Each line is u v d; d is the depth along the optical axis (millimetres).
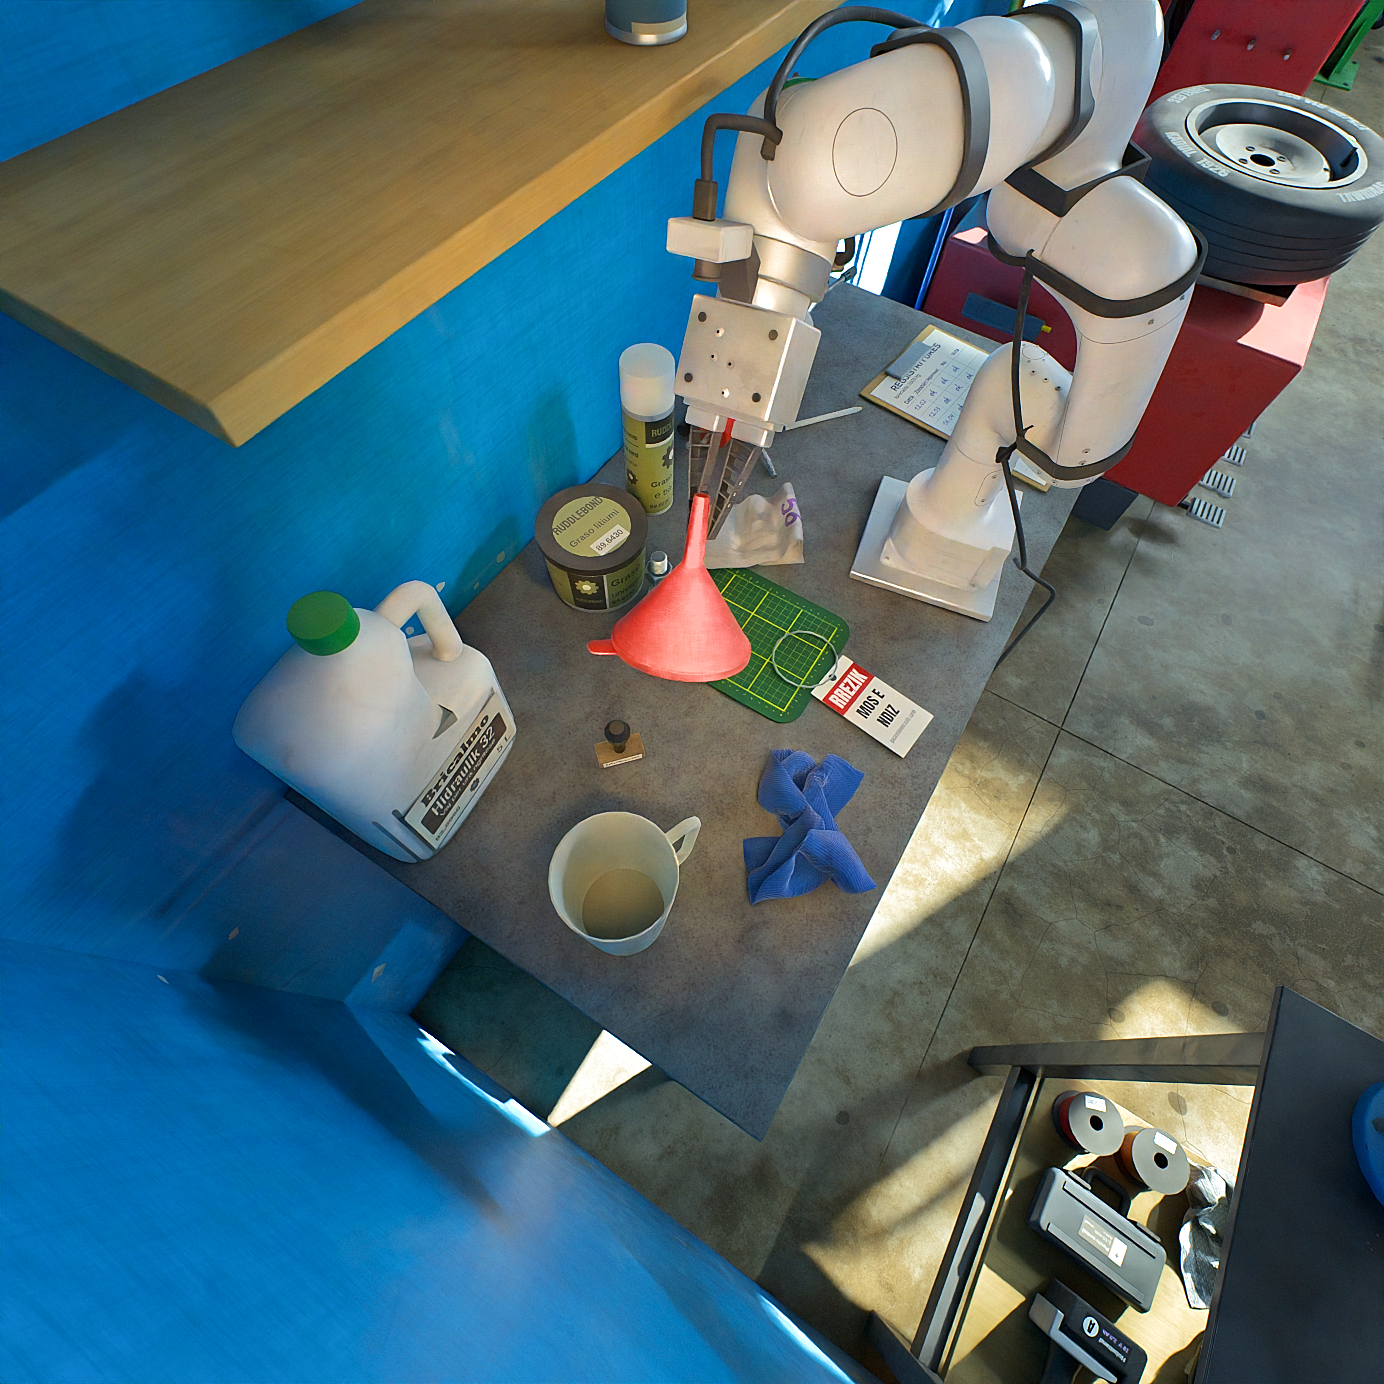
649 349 790
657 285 897
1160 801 1741
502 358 718
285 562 611
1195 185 1499
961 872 1636
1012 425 694
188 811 656
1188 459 1865
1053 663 1920
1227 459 2161
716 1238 1295
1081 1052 1068
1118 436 611
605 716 813
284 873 834
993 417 714
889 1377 1214
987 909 1599
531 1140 1128
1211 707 1875
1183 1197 1138
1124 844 1685
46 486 428
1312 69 2382
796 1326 1161
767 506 956
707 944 699
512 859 731
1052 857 1662
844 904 724
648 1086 1405
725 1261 1265
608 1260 821
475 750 690
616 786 774
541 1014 1459
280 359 286
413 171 354
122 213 327
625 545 810
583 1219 909
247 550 572
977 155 380
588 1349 572
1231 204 1475
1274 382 1634
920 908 1593
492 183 352
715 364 467
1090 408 572
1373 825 1735
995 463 763
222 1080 581
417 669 645
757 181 408
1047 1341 1047
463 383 688
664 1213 1300
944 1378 1023
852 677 846
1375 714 1886
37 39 334
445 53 415
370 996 1229
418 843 678
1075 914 1601
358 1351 383
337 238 325
